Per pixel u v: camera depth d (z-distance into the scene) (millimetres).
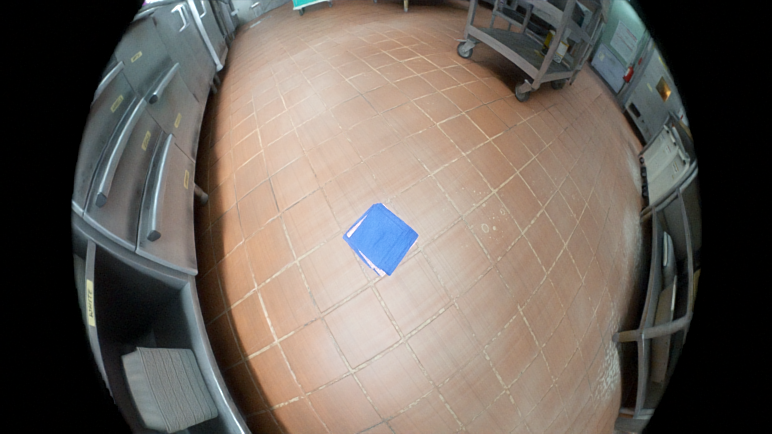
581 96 930
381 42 941
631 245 484
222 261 506
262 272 497
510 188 579
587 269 474
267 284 487
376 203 564
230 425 201
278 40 1140
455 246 518
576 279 466
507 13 879
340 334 447
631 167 698
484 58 910
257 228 544
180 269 280
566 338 403
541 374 376
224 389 245
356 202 566
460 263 502
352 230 519
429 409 376
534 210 552
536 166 614
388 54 876
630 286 412
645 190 546
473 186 581
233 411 224
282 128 686
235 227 545
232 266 502
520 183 587
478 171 601
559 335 410
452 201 565
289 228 541
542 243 514
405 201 563
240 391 368
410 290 482
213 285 477
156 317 258
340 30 1069
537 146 653
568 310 433
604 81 1580
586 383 320
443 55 882
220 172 630
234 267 501
